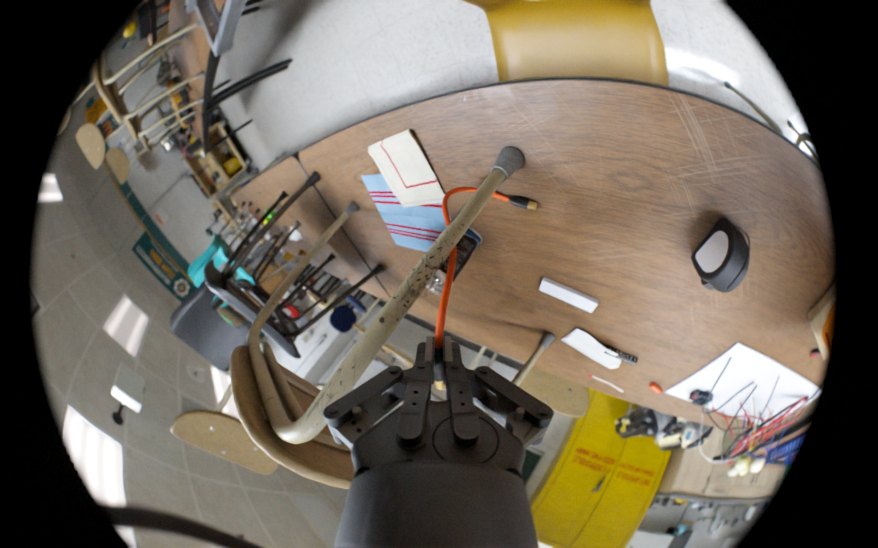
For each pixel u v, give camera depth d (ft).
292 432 0.542
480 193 0.758
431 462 0.210
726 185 0.329
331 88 3.741
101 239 3.600
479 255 1.462
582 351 1.522
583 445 5.018
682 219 0.540
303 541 3.519
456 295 2.063
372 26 2.288
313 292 11.692
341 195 1.891
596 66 0.925
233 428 1.292
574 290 1.165
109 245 4.292
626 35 0.600
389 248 2.131
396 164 1.231
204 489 2.648
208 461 3.715
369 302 13.162
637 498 3.133
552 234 1.012
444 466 0.203
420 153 1.067
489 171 0.964
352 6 2.007
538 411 0.357
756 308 0.381
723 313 0.561
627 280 0.897
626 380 1.432
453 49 2.232
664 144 0.434
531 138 0.737
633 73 0.784
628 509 3.041
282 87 4.285
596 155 0.631
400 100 3.342
